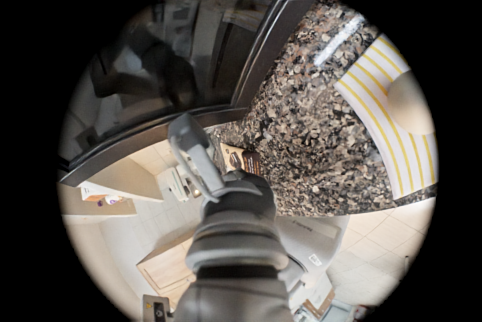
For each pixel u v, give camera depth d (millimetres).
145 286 537
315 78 76
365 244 597
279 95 120
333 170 104
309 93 90
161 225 1028
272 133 160
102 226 563
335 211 116
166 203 1161
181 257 683
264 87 130
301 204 167
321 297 837
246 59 73
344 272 859
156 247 882
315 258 171
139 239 812
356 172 81
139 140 78
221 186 73
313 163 124
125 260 574
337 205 111
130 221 838
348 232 785
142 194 451
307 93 92
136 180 438
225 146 280
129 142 70
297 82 93
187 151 62
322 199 129
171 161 801
